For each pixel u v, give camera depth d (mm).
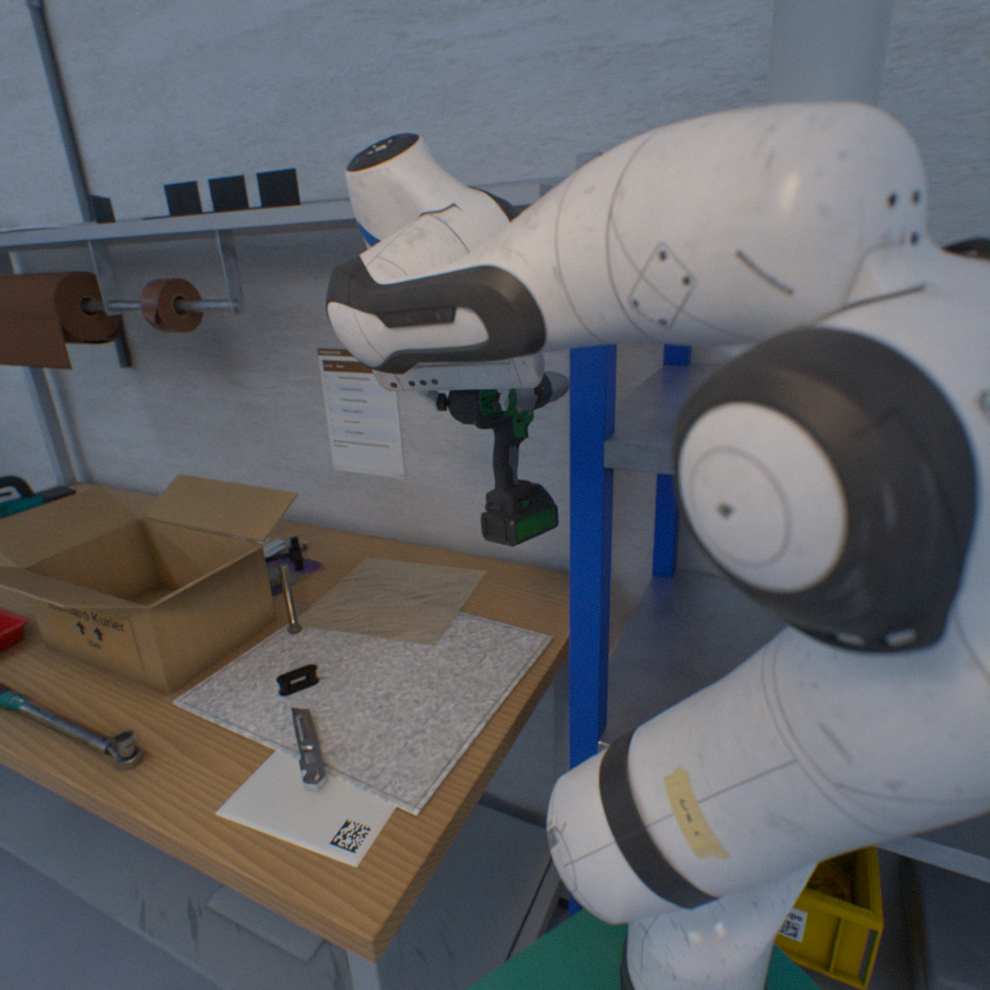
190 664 1039
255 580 1145
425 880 725
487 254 368
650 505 1229
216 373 1639
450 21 1088
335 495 1598
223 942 1346
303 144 1297
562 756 1404
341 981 1263
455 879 1457
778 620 1043
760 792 332
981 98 827
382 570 1375
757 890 461
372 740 890
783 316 264
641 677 922
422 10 1103
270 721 936
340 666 1054
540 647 1079
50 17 1480
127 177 1544
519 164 1119
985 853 639
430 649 1088
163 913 1412
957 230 883
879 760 265
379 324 471
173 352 1685
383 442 1468
